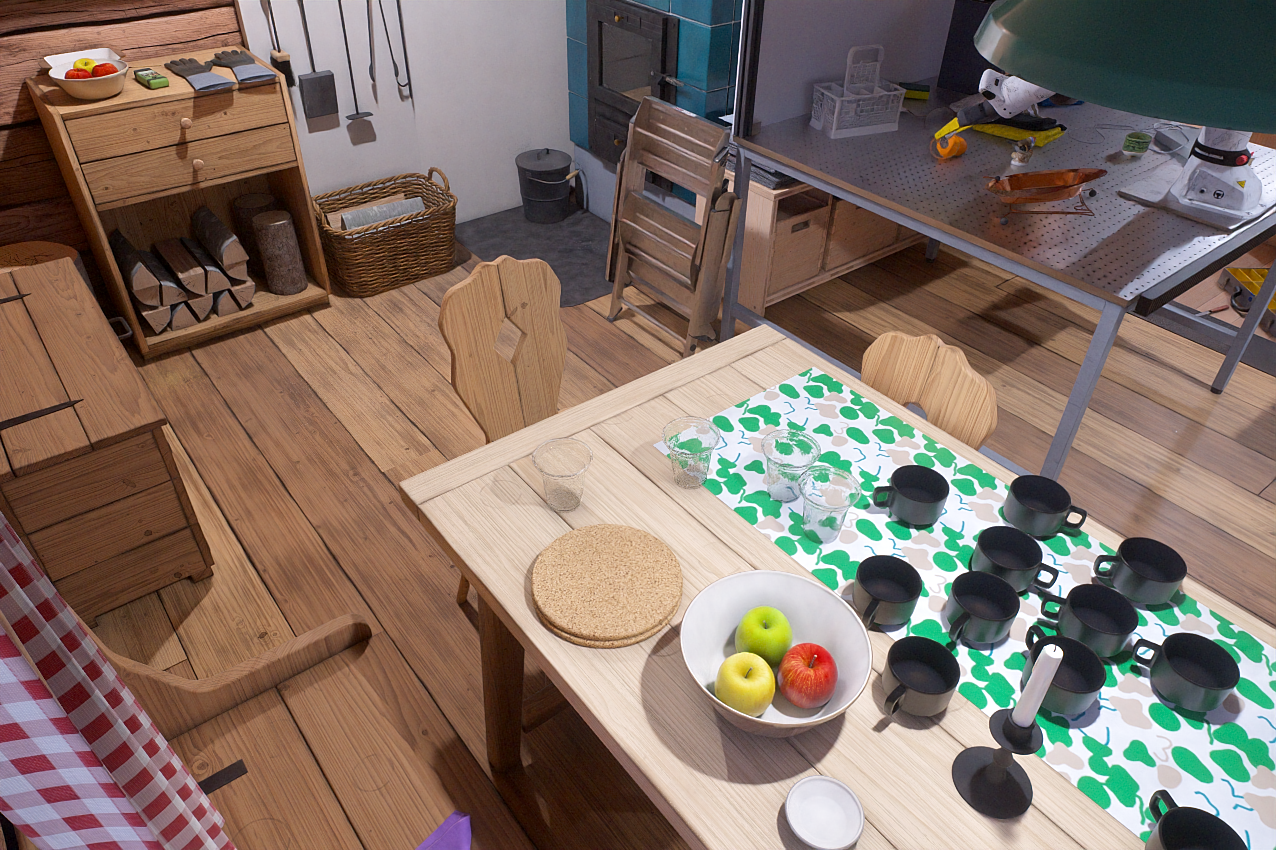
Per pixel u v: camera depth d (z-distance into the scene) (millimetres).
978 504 1457
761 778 1069
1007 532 1326
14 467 1846
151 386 2965
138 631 2166
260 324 3283
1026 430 2863
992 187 2303
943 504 1382
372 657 1561
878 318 3398
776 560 1352
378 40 3360
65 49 2824
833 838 1004
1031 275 2109
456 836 1292
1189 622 1270
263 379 3008
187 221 3293
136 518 2075
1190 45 591
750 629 1154
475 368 1885
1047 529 1370
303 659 1530
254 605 2237
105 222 3124
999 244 2143
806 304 3472
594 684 1170
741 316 2999
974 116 2241
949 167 2523
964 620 1188
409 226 3384
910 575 1261
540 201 3913
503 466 1516
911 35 3002
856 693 1064
